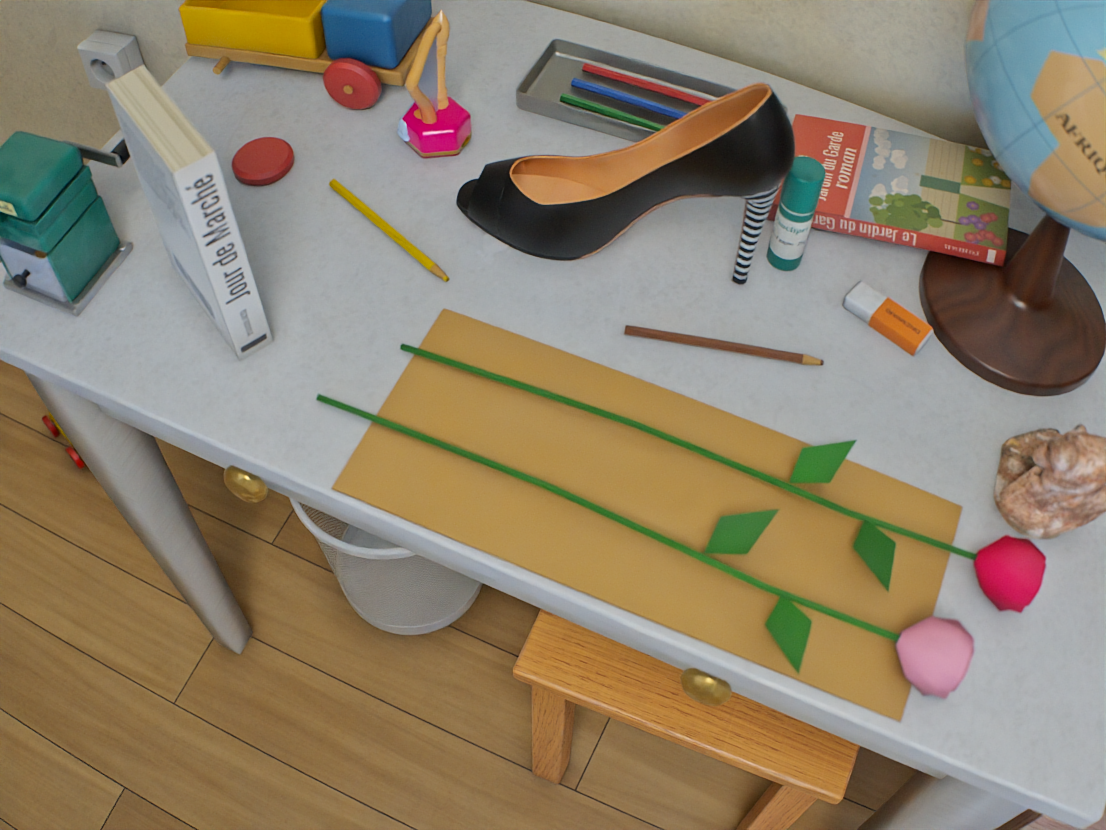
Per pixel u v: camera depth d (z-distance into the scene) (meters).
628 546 0.634
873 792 1.227
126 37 1.142
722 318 0.713
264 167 0.766
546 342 0.704
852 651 0.603
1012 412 0.681
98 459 0.895
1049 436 0.662
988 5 0.503
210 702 1.280
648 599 0.619
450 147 0.775
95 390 0.691
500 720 1.272
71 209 0.670
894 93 0.805
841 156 0.756
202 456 0.815
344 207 0.761
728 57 0.855
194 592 1.141
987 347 0.686
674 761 1.248
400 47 0.770
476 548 0.634
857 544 0.613
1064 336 0.685
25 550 1.373
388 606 1.334
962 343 0.691
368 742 1.259
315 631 1.323
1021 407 0.683
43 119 1.379
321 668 1.301
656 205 0.677
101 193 0.776
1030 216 0.767
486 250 0.740
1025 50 0.479
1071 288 0.706
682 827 1.212
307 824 1.213
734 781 1.236
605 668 0.920
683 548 0.618
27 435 1.457
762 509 0.645
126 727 1.264
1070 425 0.677
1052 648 0.604
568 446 0.665
